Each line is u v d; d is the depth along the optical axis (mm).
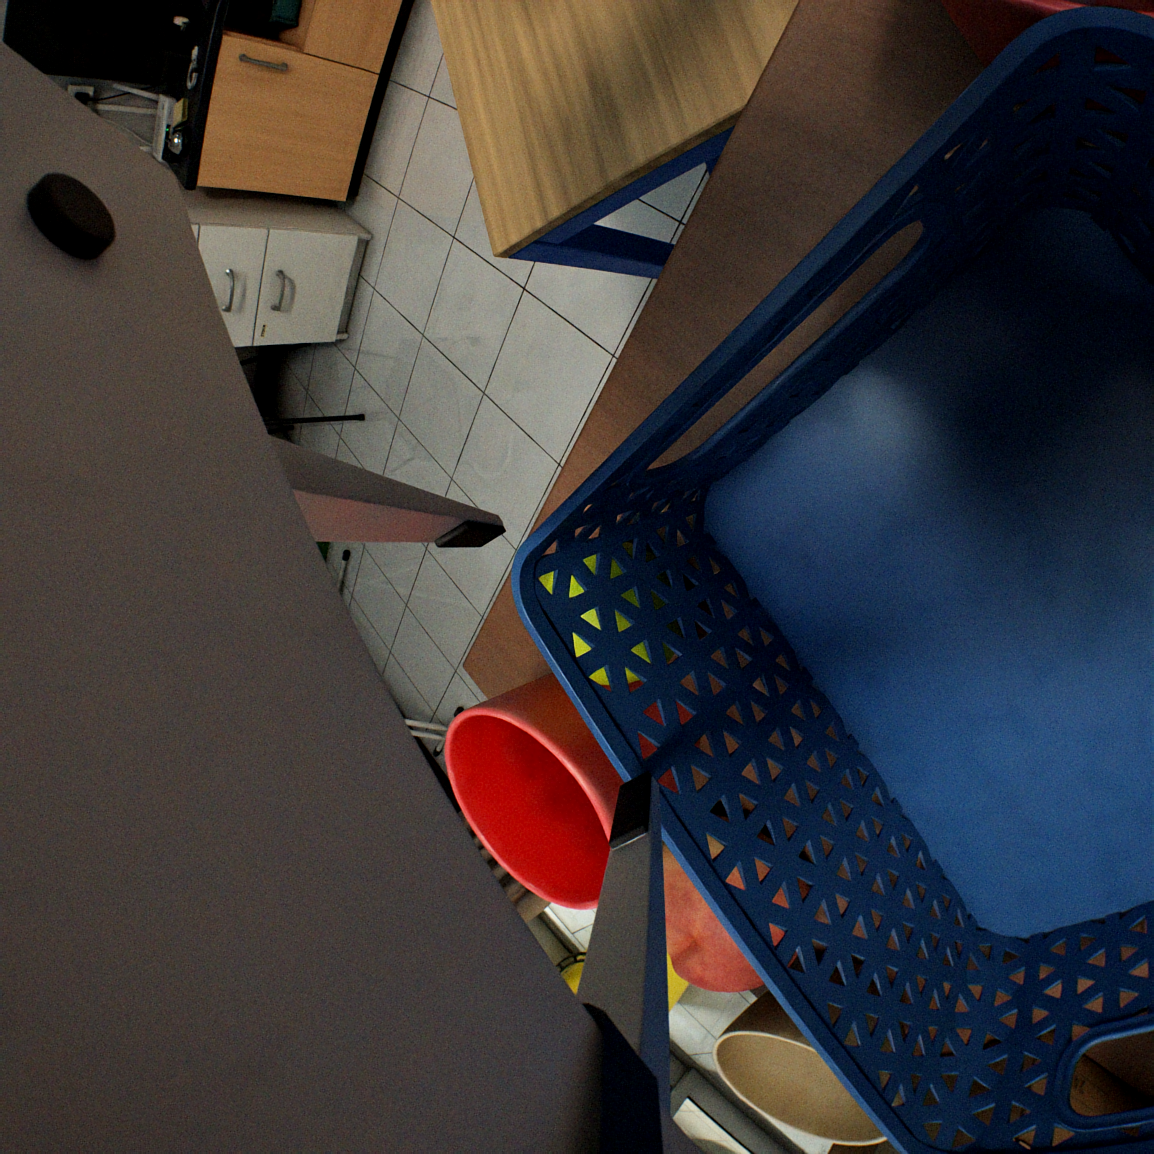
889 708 202
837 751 203
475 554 1583
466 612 1666
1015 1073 112
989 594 173
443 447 1593
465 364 1466
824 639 217
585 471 294
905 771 200
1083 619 152
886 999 141
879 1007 138
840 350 161
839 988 137
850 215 92
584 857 246
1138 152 84
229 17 1311
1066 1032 112
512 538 1464
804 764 190
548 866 246
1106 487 143
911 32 158
